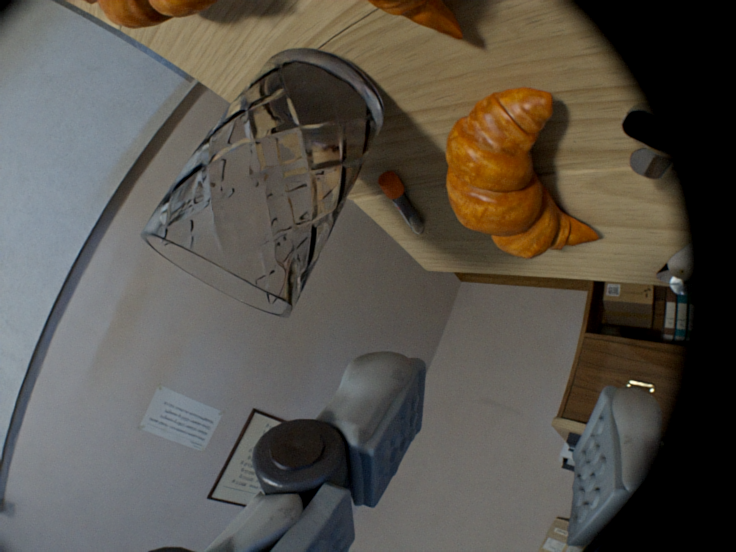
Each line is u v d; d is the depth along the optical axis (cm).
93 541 111.5
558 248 19.7
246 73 23.7
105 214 114.3
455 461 161.3
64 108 96.9
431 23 11.7
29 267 97.1
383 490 5.3
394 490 178.9
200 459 137.9
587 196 17.1
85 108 101.1
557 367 141.3
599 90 10.4
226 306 140.7
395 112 21.2
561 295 156.1
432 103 18.8
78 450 111.3
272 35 19.0
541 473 120.3
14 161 89.9
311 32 17.6
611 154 13.0
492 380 169.6
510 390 157.8
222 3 17.3
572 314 146.0
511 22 10.6
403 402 5.2
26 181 93.5
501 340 176.8
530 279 176.8
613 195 15.3
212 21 19.2
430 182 26.4
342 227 166.7
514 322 174.9
